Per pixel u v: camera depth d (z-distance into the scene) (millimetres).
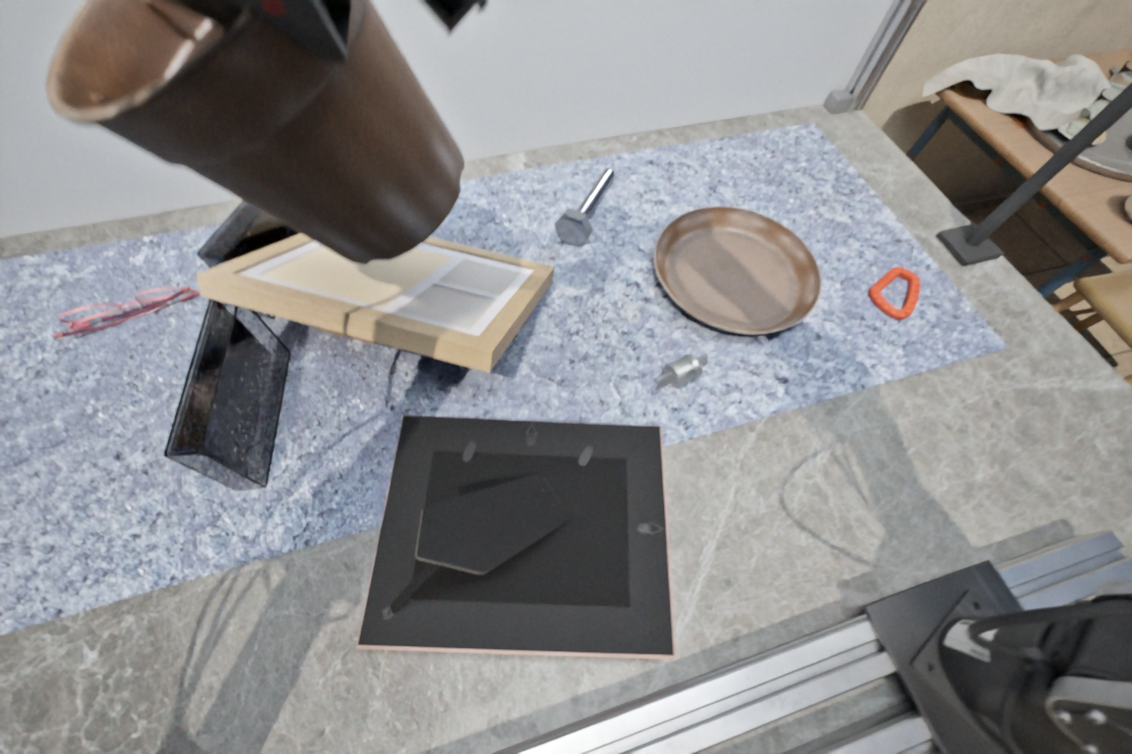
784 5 663
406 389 542
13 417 512
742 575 461
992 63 1127
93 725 391
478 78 630
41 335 560
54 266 609
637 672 420
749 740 399
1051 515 499
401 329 426
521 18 584
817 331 599
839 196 720
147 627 424
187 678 407
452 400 538
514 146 732
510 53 615
